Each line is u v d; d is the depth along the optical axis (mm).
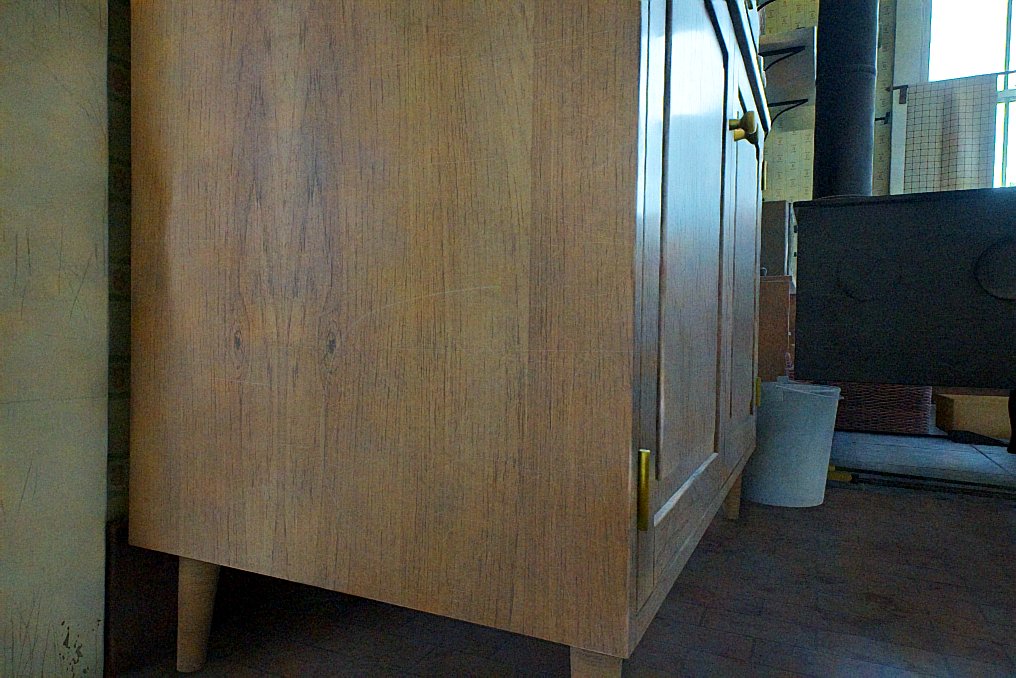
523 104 428
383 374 477
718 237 711
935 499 1319
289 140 514
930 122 3143
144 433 589
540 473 425
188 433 565
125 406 617
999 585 868
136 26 587
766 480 1245
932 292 1571
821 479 1247
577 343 413
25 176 521
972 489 1340
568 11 414
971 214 1538
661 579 486
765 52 2086
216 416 550
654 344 446
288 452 517
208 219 552
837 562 938
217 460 550
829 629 724
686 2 520
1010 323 1509
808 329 1685
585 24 409
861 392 2264
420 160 462
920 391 2191
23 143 520
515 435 432
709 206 651
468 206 446
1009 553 998
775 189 3522
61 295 547
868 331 1628
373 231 480
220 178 546
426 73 459
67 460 554
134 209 592
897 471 1556
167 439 576
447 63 452
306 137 506
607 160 404
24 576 528
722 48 724
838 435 2103
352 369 489
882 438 2059
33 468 531
